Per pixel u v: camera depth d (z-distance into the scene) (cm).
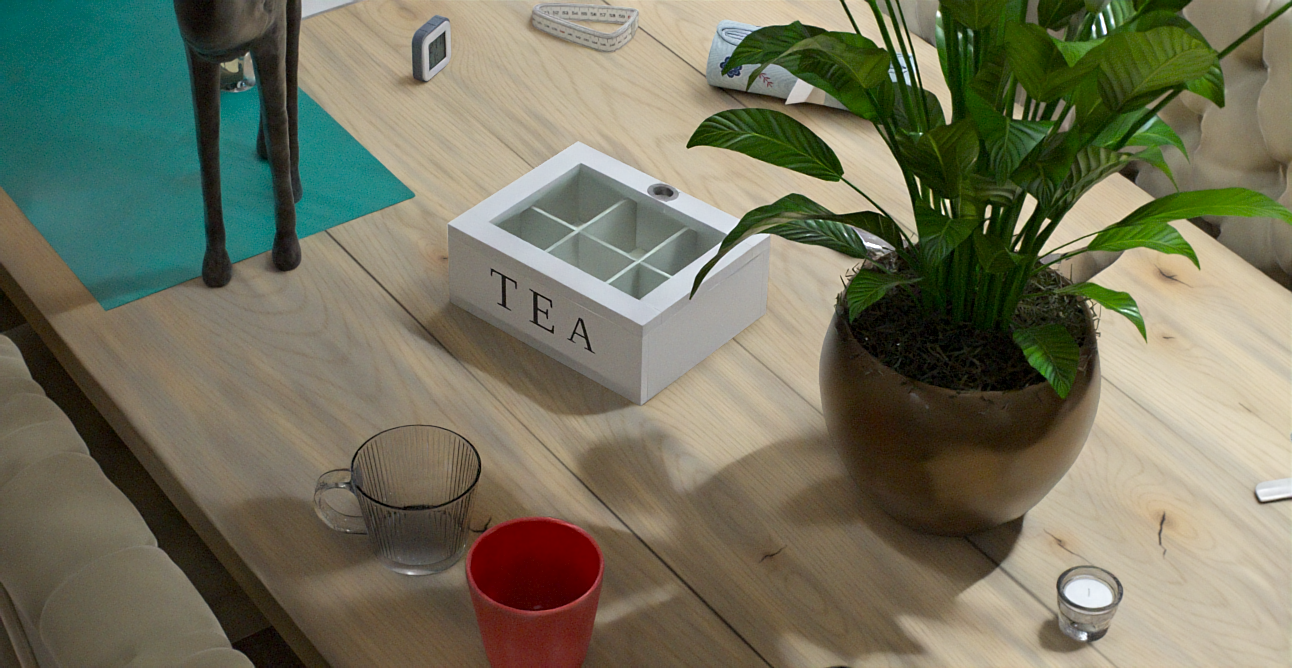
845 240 199.6
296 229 241.9
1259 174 245.4
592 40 268.7
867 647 198.2
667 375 223.2
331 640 197.9
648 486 213.2
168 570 172.2
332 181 248.5
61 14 273.8
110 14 273.9
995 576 204.9
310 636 198.2
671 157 253.0
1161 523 210.3
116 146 253.0
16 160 250.8
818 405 222.2
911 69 189.5
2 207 244.4
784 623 200.3
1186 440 219.0
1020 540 208.4
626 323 217.6
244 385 223.0
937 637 199.2
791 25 186.4
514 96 261.6
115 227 241.8
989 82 183.6
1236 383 225.5
